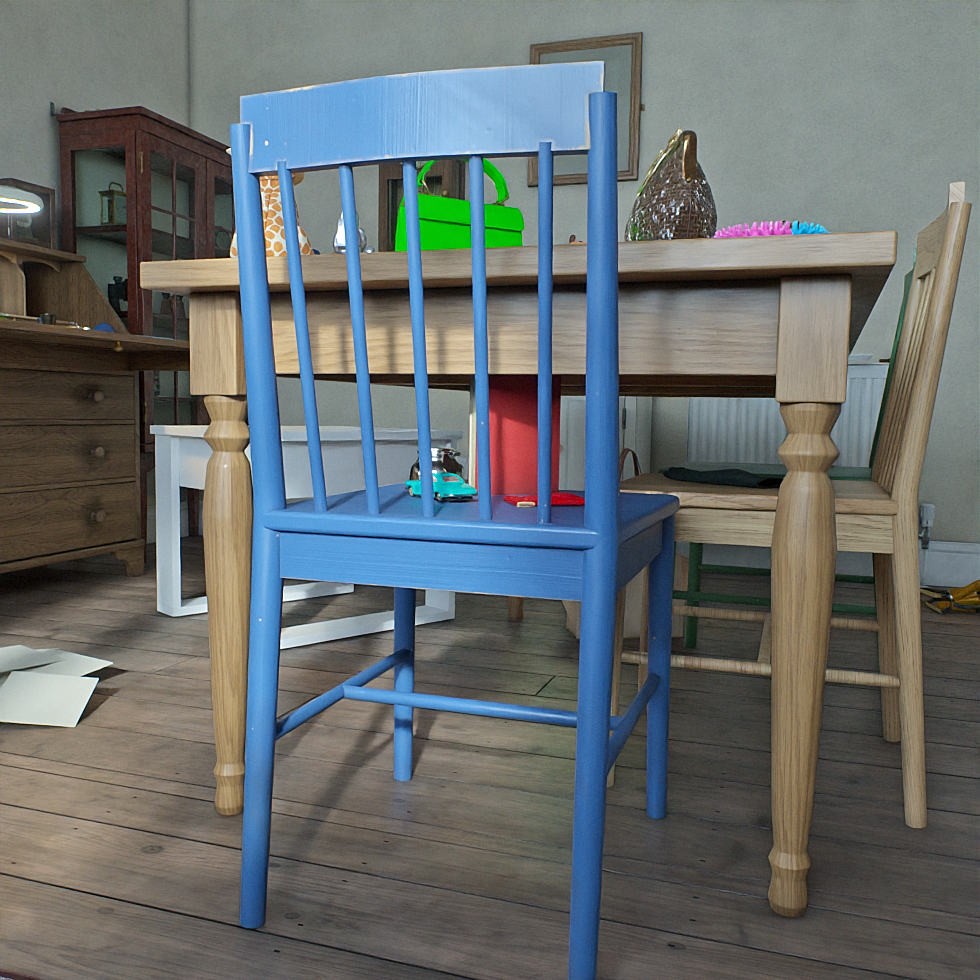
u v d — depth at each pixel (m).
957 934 1.046
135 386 3.119
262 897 1.037
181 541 3.987
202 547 3.828
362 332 0.960
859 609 1.806
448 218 1.493
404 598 1.418
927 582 3.246
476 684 1.972
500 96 0.864
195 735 1.638
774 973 0.967
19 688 1.741
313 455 1.009
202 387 1.258
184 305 4.043
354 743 1.612
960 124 3.128
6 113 3.172
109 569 3.278
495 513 1.033
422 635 2.394
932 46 3.137
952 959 0.997
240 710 1.309
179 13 3.983
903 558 1.292
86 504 2.934
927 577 3.245
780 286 1.014
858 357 3.033
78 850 1.207
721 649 2.302
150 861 1.182
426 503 0.982
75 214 3.384
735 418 3.312
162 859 1.187
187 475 2.481
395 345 1.190
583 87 0.848
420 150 0.885
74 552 2.882
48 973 0.946
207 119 4.051
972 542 3.209
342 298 1.209
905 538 1.288
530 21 3.567
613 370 0.887
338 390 3.944
